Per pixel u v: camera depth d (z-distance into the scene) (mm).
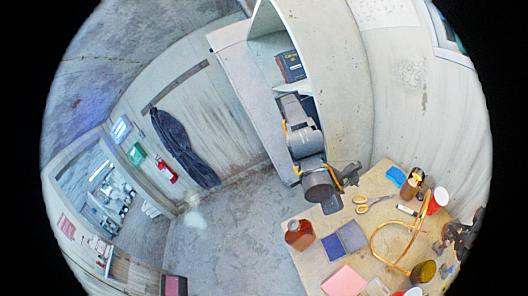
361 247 288
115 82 594
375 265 209
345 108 419
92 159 1090
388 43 185
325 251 336
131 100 1028
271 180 1813
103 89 468
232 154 1848
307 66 318
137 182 1407
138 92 1025
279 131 1134
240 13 891
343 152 531
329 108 405
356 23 234
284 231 475
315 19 232
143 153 1392
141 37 409
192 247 1319
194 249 1285
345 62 324
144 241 1645
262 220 1360
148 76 983
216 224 1538
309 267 319
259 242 1150
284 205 1408
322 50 295
